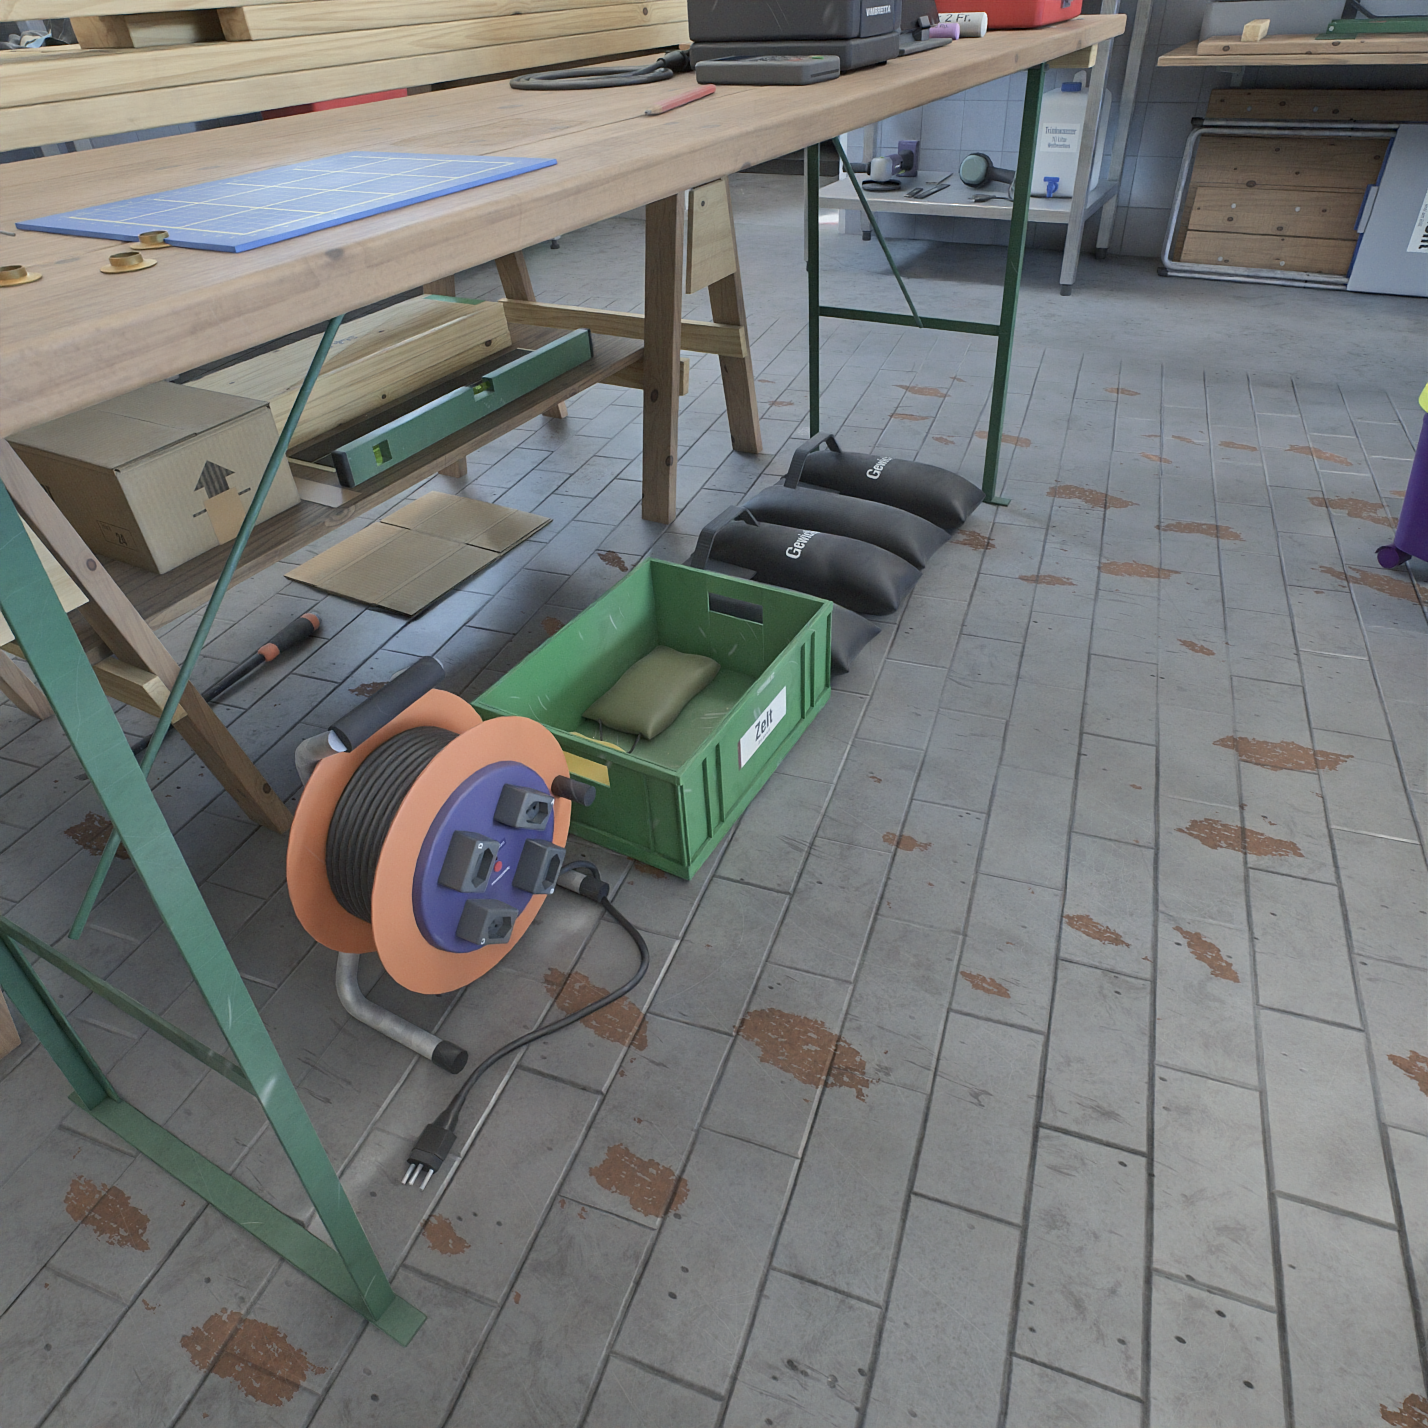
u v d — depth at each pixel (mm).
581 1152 902
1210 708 1376
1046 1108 914
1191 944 1055
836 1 945
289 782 1339
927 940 1077
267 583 1791
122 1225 866
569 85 984
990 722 1373
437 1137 898
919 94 956
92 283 407
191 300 387
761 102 821
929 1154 884
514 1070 973
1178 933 1068
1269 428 2145
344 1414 744
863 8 964
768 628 1397
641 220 4215
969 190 3195
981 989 1023
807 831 1219
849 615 1476
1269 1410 719
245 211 507
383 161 627
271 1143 922
